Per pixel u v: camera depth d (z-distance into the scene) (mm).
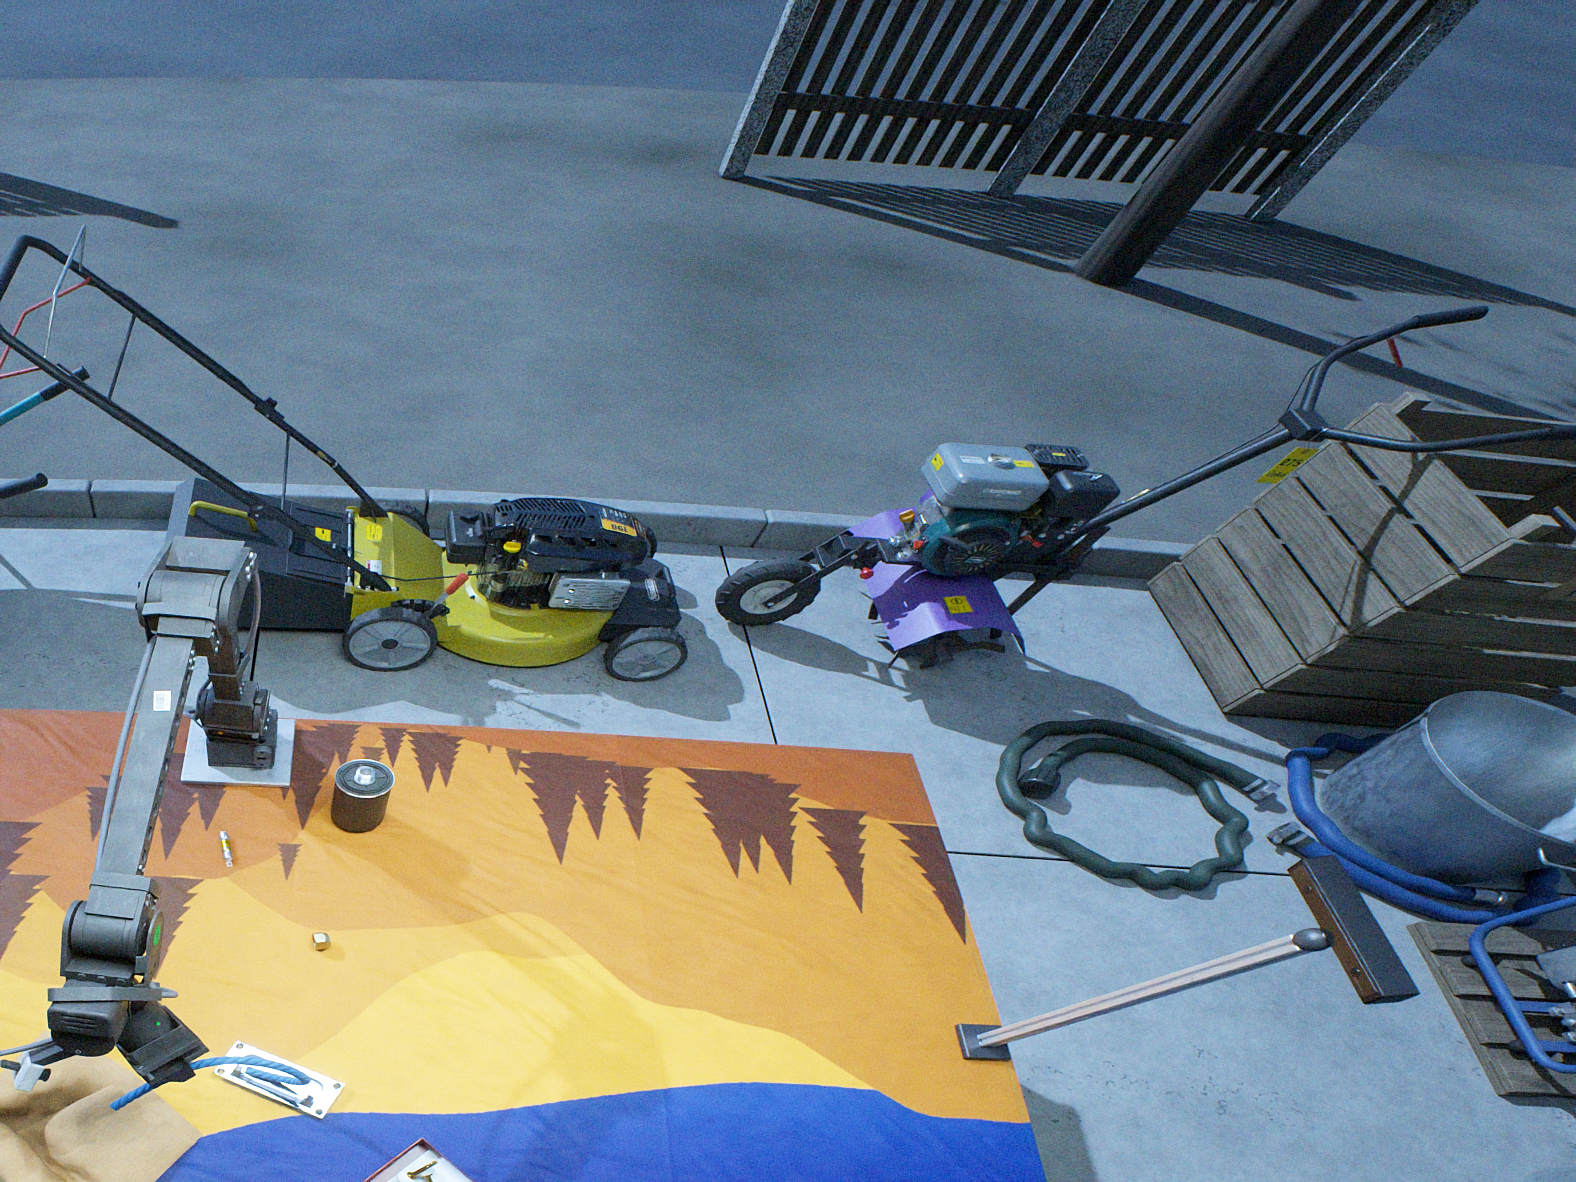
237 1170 1075
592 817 1312
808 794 1330
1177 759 2166
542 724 2284
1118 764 2213
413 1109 1108
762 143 3937
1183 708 2308
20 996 1188
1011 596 2522
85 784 1353
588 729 2275
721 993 1175
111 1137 1080
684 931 1220
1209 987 1905
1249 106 2840
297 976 1196
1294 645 2122
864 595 2520
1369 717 2223
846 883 1254
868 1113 1093
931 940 1208
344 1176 1070
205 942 1222
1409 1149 1716
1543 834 1742
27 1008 1180
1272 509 2145
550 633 2267
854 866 1267
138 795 785
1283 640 2120
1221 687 2283
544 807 1322
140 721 794
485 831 1302
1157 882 1995
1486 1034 1795
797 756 1365
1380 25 3196
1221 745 2244
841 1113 1094
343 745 1382
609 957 1203
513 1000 1175
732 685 2347
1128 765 2212
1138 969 1929
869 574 2128
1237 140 2945
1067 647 2419
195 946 1220
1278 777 2191
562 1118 1099
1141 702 2318
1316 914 726
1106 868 2018
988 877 2051
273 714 1315
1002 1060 1119
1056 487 1820
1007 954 1953
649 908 1238
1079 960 1943
